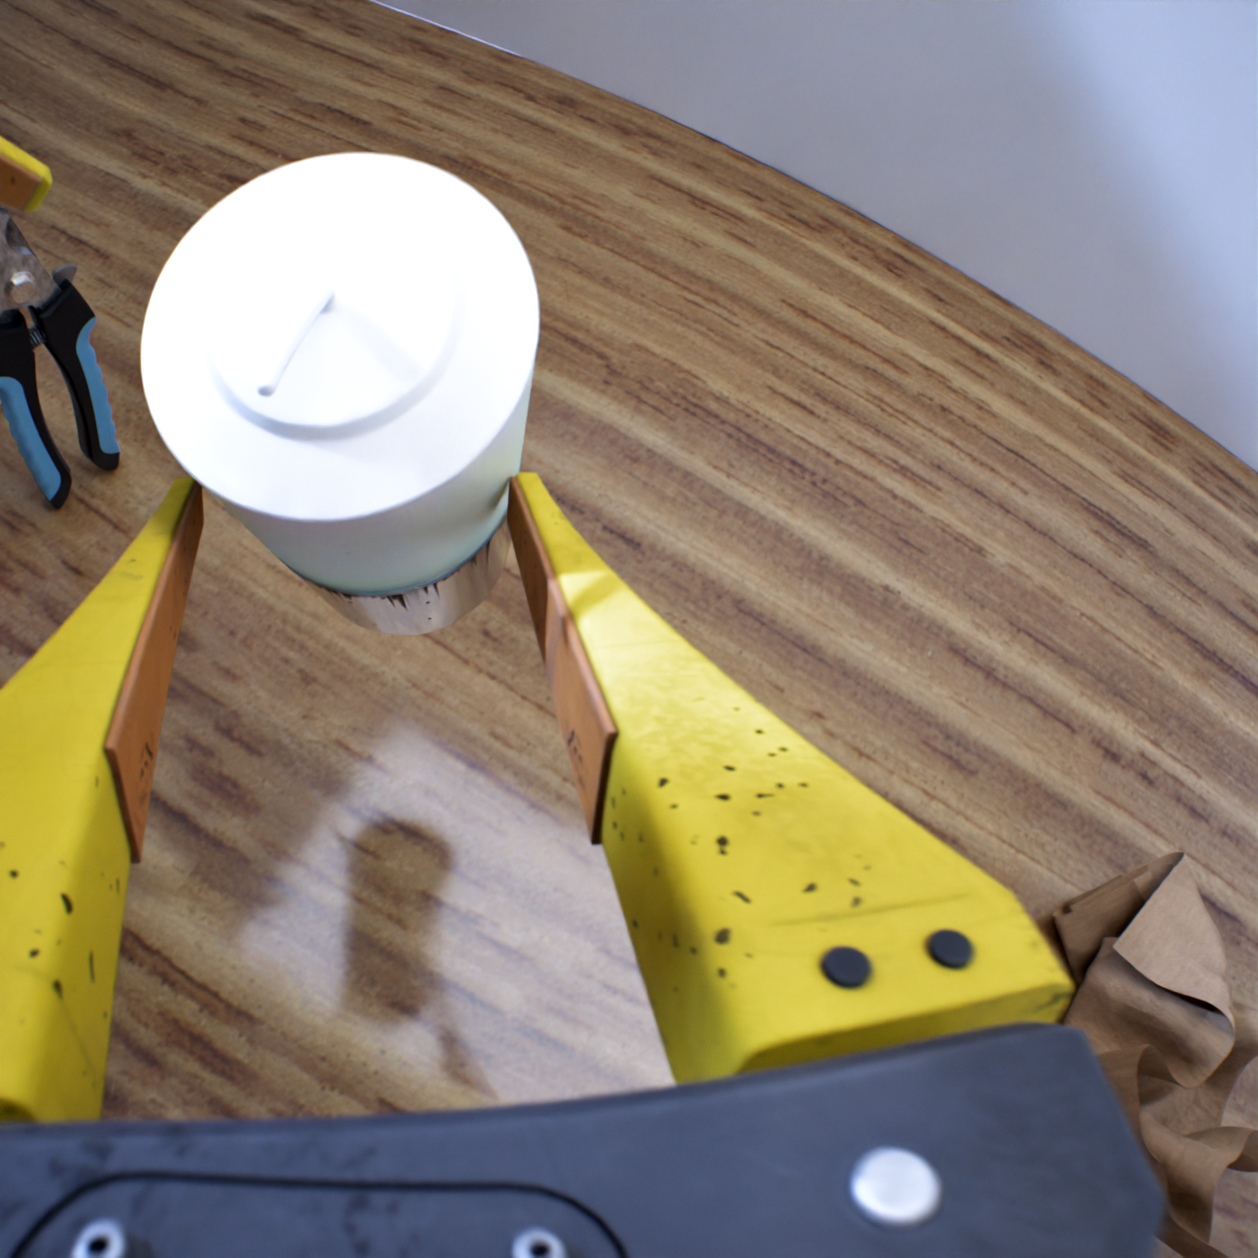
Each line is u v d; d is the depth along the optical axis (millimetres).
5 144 149
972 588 512
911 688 475
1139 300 588
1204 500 598
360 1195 53
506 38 657
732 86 615
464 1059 355
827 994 81
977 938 88
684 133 653
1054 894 440
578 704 124
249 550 432
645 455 504
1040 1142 61
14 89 549
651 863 99
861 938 87
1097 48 477
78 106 552
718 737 111
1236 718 517
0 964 69
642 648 126
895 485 533
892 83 560
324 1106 334
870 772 449
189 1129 55
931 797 450
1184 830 473
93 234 501
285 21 640
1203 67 456
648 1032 375
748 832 98
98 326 471
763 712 117
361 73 620
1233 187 496
